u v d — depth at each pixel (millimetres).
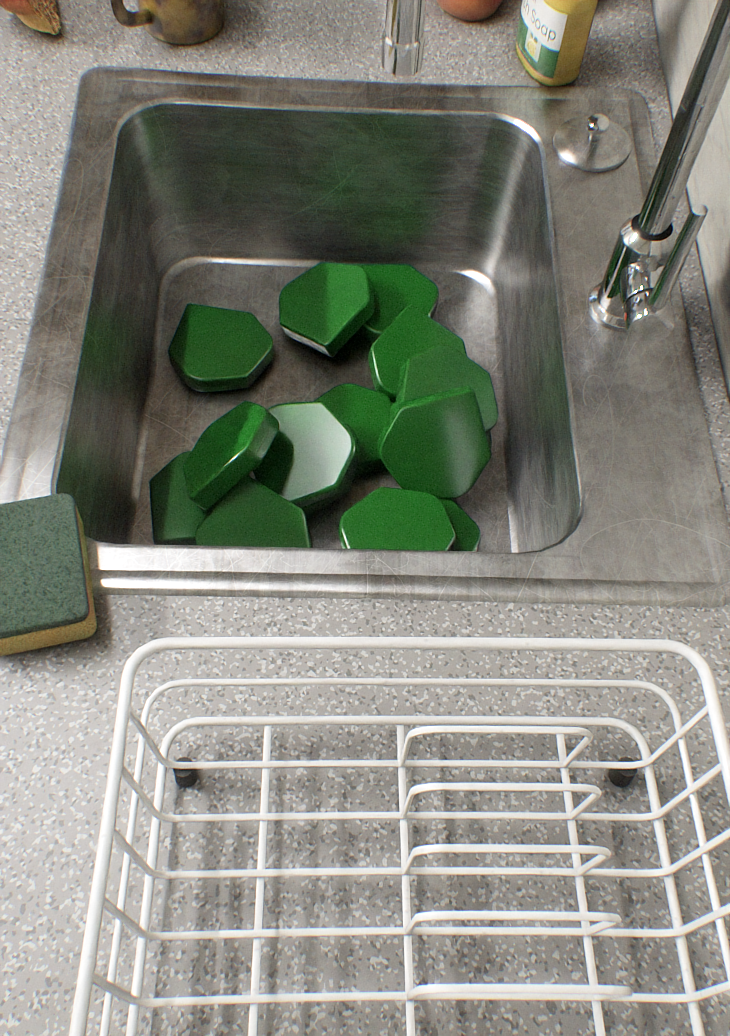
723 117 827
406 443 873
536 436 861
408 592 677
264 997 531
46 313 789
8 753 614
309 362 1002
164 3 934
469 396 865
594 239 859
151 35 972
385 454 875
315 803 605
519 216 979
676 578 693
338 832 597
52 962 558
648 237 785
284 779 612
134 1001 517
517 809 609
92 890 458
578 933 553
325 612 670
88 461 788
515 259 988
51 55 950
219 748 620
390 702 639
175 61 956
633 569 695
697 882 593
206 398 973
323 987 556
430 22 1003
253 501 849
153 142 950
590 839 602
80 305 797
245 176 988
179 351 973
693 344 806
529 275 926
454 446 880
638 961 570
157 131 944
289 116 937
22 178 868
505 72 970
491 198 1001
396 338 972
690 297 832
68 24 973
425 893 582
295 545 846
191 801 603
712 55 629
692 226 660
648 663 662
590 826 606
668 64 972
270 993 553
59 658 646
